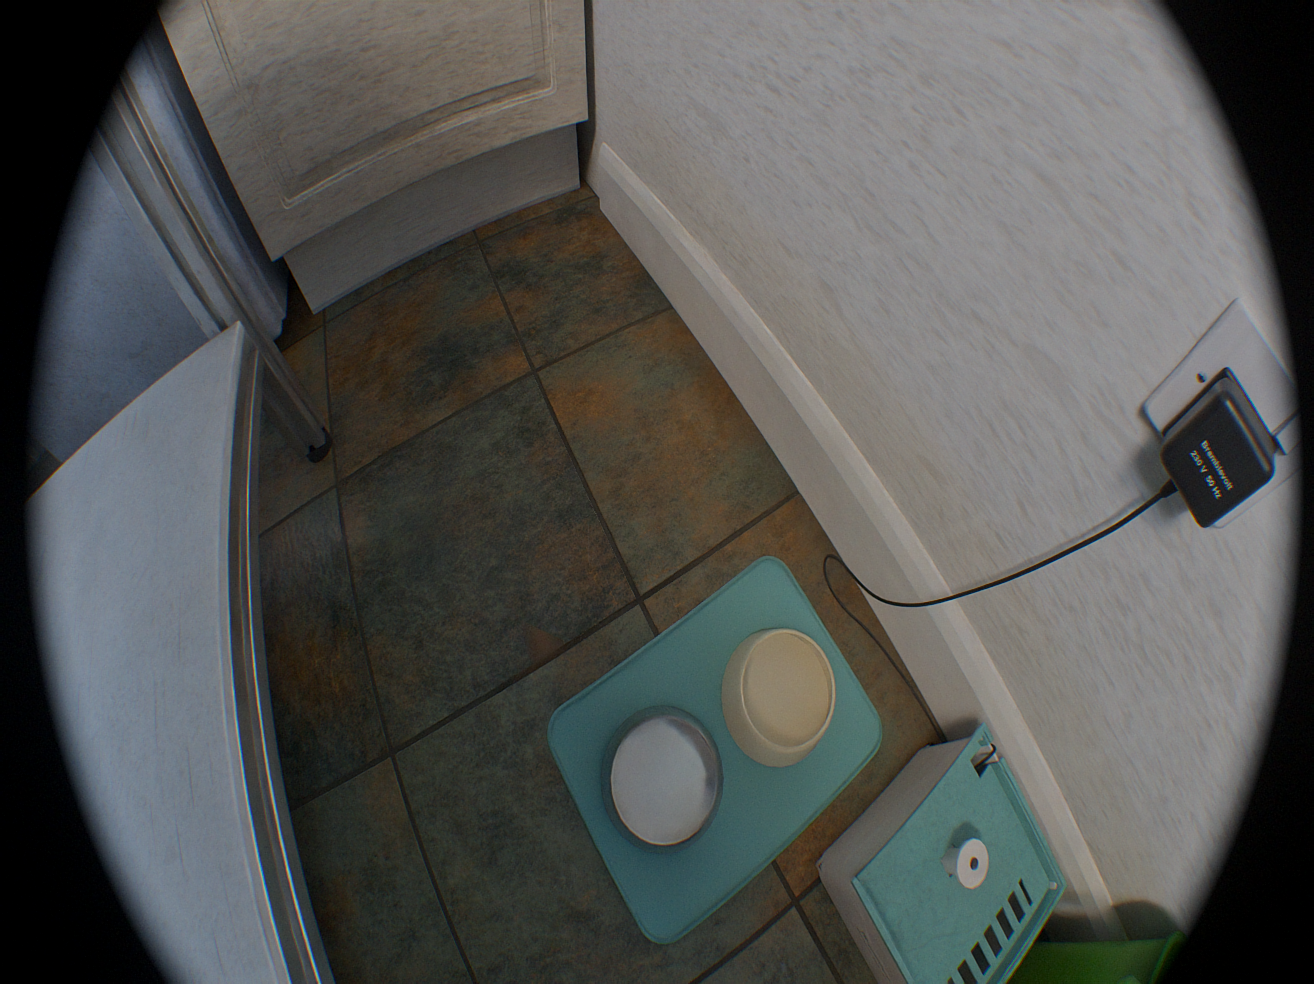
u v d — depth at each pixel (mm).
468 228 792
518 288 726
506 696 460
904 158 291
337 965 309
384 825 385
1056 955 272
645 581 525
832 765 444
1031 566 290
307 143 463
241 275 510
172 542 256
